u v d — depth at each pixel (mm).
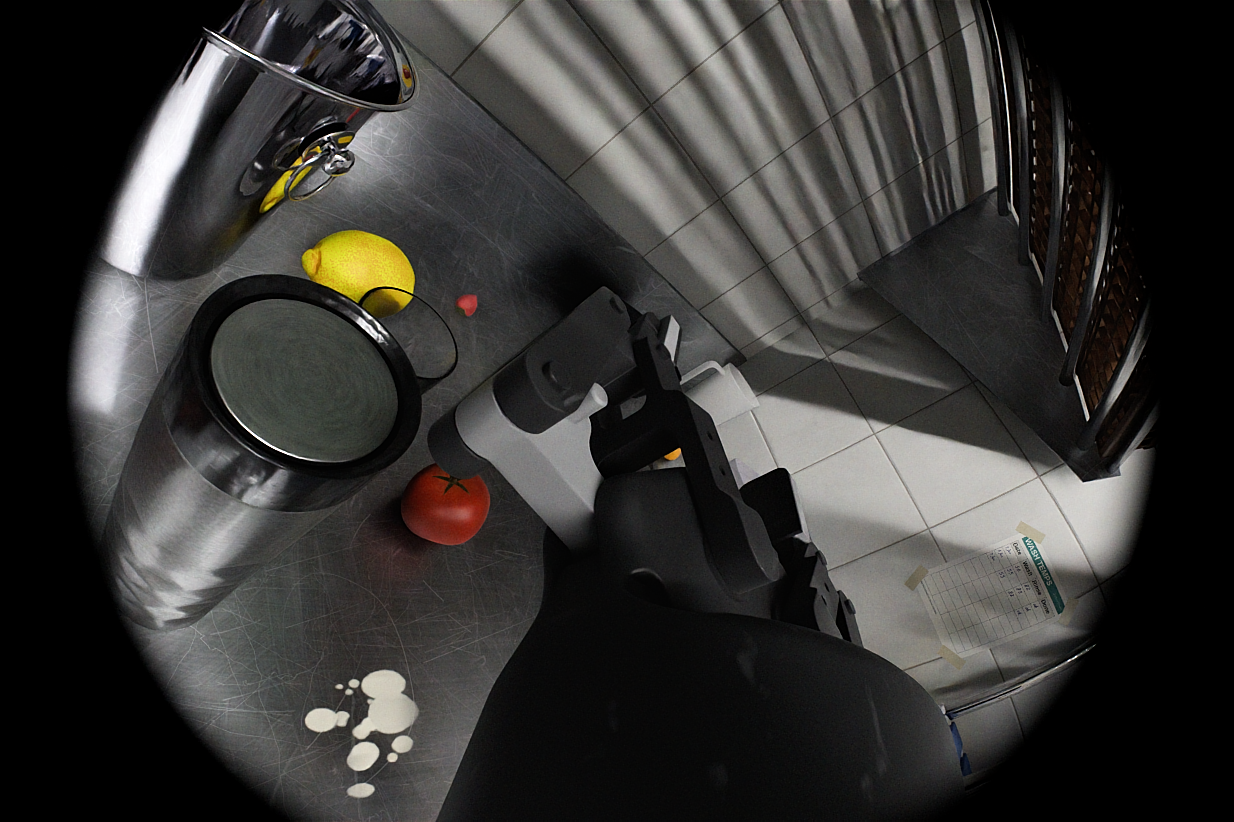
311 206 442
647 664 52
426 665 305
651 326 150
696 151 669
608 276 799
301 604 264
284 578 264
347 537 310
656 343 127
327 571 287
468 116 544
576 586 70
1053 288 639
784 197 768
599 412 123
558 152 626
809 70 599
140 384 246
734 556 83
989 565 705
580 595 67
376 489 349
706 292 912
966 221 864
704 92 600
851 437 922
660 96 593
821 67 598
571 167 648
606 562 70
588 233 720
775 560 88
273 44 292
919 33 573
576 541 80
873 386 929
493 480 453
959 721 646
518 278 722
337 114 228
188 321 290
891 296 913
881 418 899
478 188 622
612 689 50
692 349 1018
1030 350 728
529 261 738
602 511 76
